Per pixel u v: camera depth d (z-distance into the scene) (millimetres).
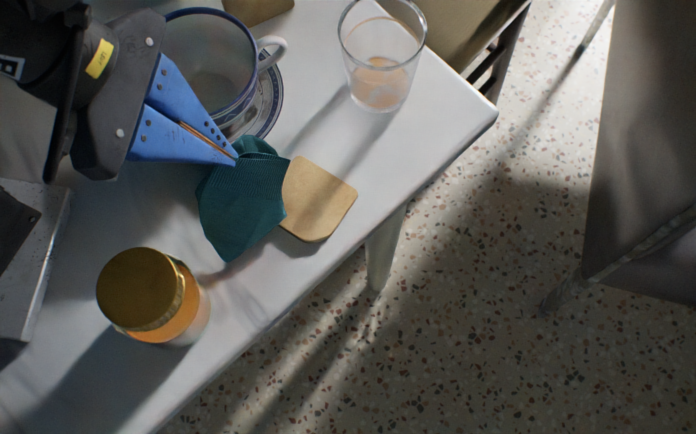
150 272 487
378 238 962
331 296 1363
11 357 570
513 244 1392
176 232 604
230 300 583
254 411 1293
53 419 553
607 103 1102
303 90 648
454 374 1309
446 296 1359
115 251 599
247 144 603
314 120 638
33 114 645
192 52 629
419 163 621
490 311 1348
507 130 1477
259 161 538
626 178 910
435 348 1326
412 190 615
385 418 1284
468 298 1357
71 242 602
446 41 1023
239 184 551
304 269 590
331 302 1359
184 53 627
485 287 1364
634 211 856
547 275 1370
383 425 1280
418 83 649
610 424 1274
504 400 1291
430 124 634
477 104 640
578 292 1107
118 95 423
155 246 600
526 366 1311
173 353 569
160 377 562
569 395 1292
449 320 1343
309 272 589
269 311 579
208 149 500
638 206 845
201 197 556
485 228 1405
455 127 633
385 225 897
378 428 1279
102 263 595
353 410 1290
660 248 847
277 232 602
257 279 588
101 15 681
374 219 605
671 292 976
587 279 1043
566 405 1286
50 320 580
